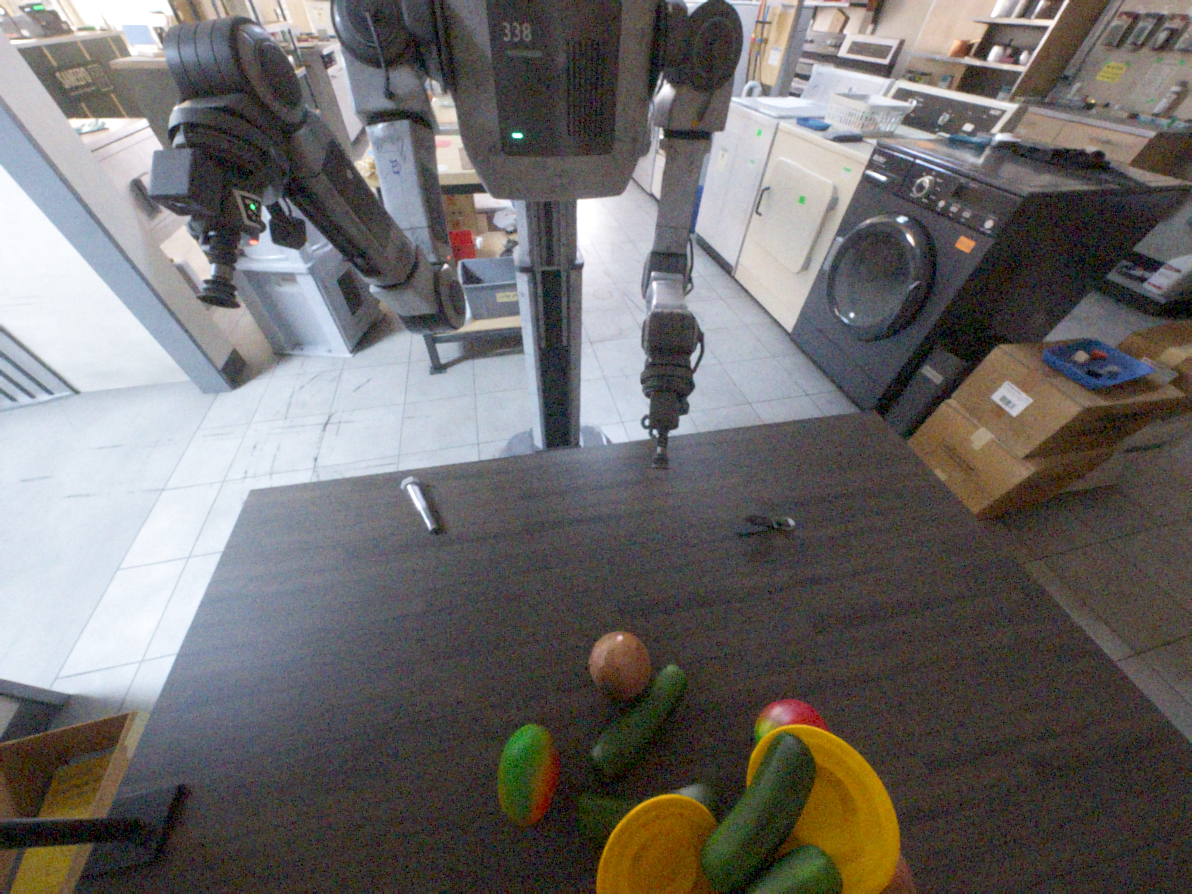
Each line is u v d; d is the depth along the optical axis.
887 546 0.660
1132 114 2.870
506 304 2.040
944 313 1.557
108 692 1.110
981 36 3.625
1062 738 0.489
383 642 0.538
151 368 1.905
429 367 2.119
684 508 0.697
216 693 0.493
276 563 0.607
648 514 0.686
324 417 1.849
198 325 1.804
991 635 0.569
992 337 1.713
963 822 0.435
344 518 0.662
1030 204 1.278
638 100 0.596
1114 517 1.615
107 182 1.461
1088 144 2.856
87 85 4.443
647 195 4.108
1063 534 1.554
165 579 1.326
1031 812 0.442
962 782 0.458
